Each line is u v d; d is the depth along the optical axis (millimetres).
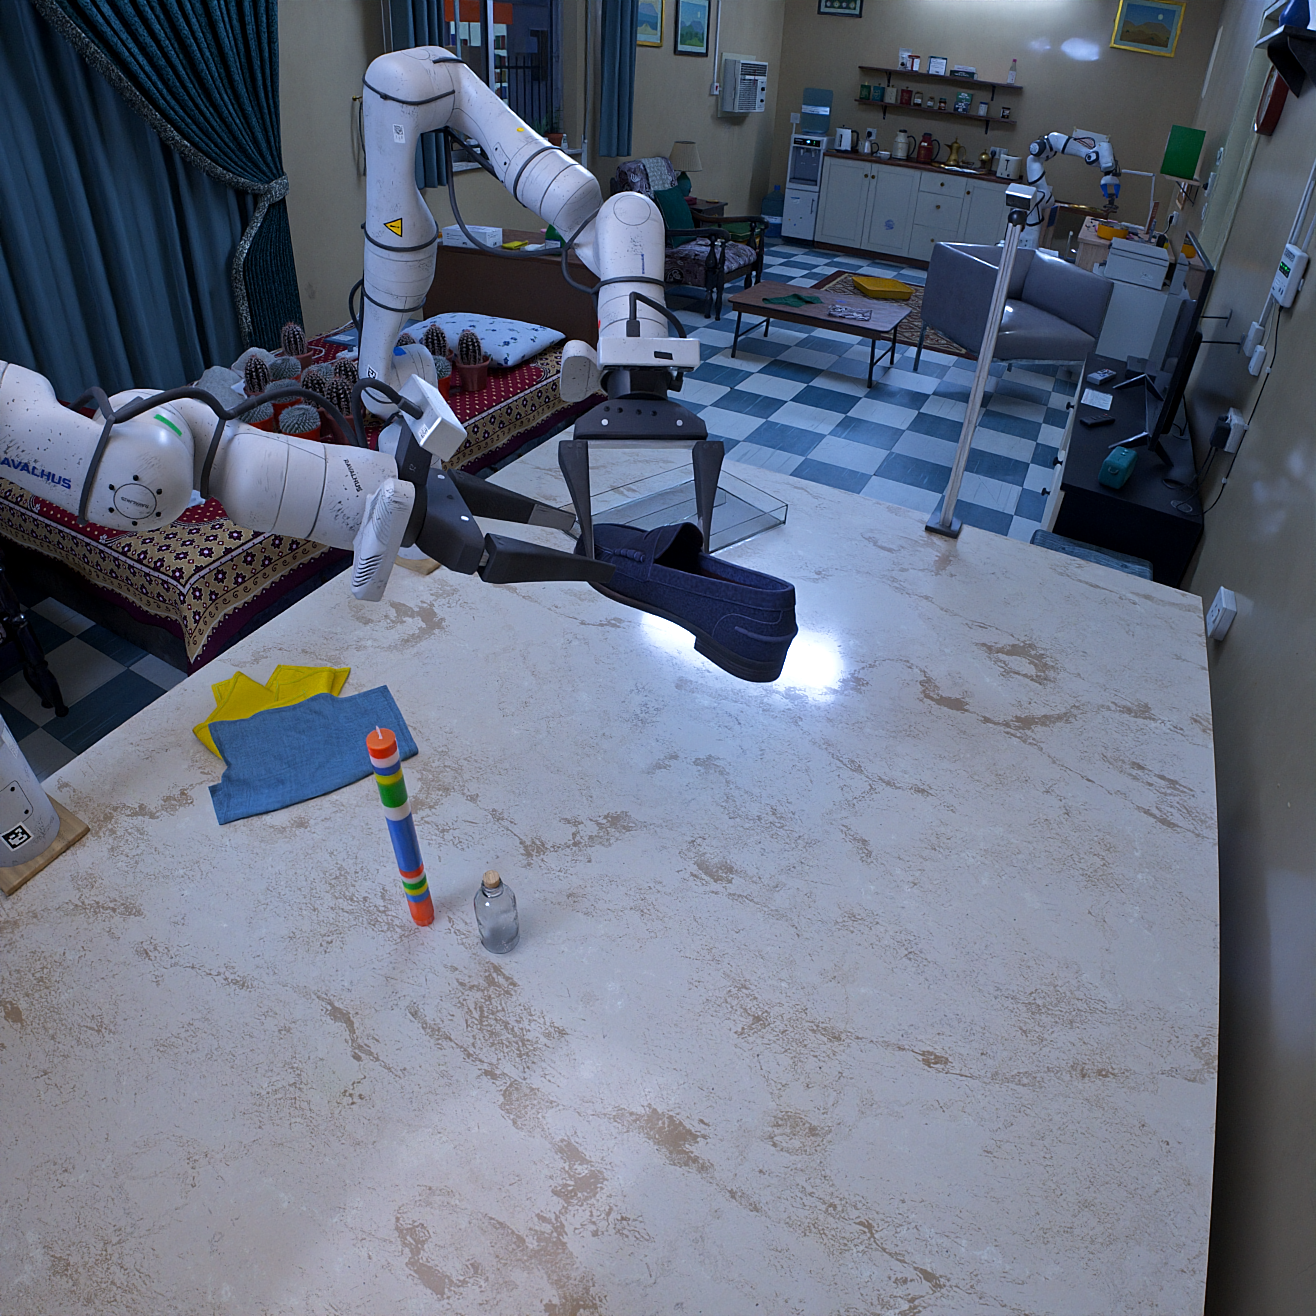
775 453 3549
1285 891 1001
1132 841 920
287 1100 654
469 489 684
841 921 831
